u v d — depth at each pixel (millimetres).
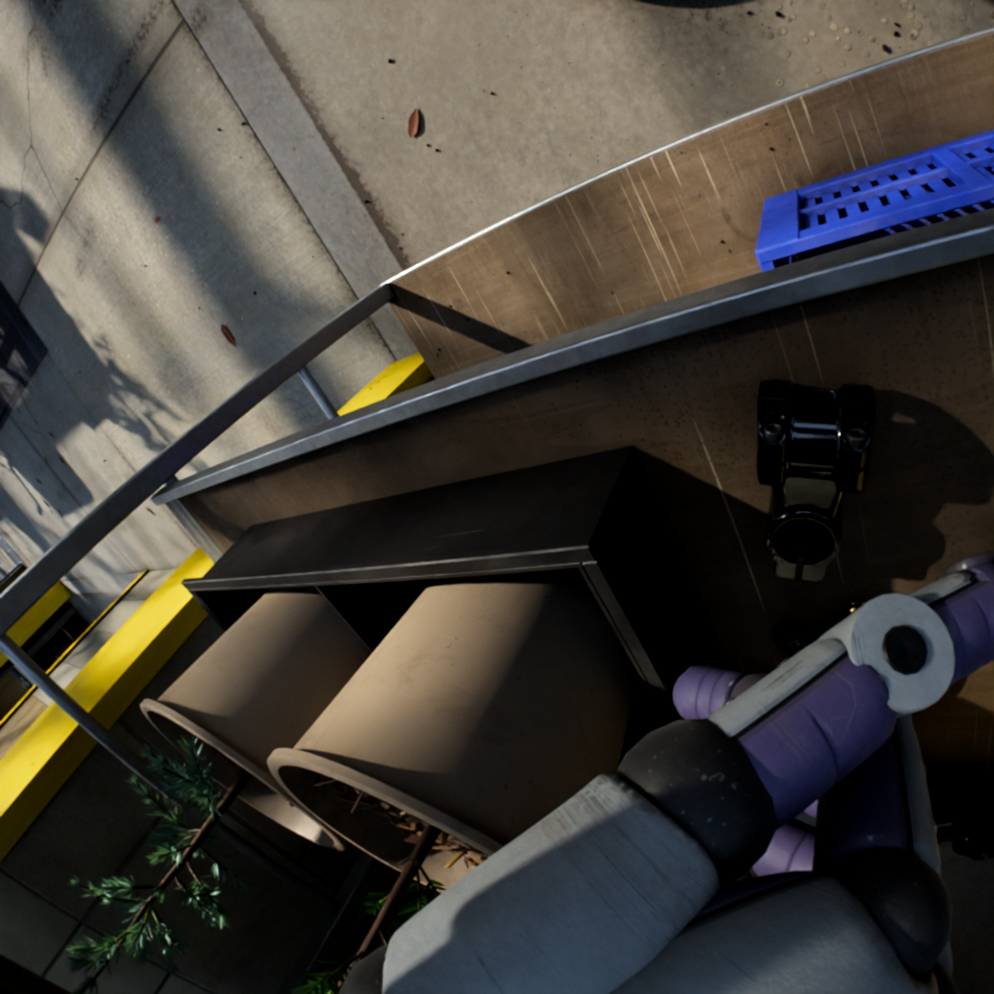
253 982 665
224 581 452
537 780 252
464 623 310
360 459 427
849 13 585
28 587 484
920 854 62
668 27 695
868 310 222
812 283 218
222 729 355
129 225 1387
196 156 1161
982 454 233
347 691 301
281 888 739
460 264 867
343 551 399
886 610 81
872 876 59
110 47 1047
